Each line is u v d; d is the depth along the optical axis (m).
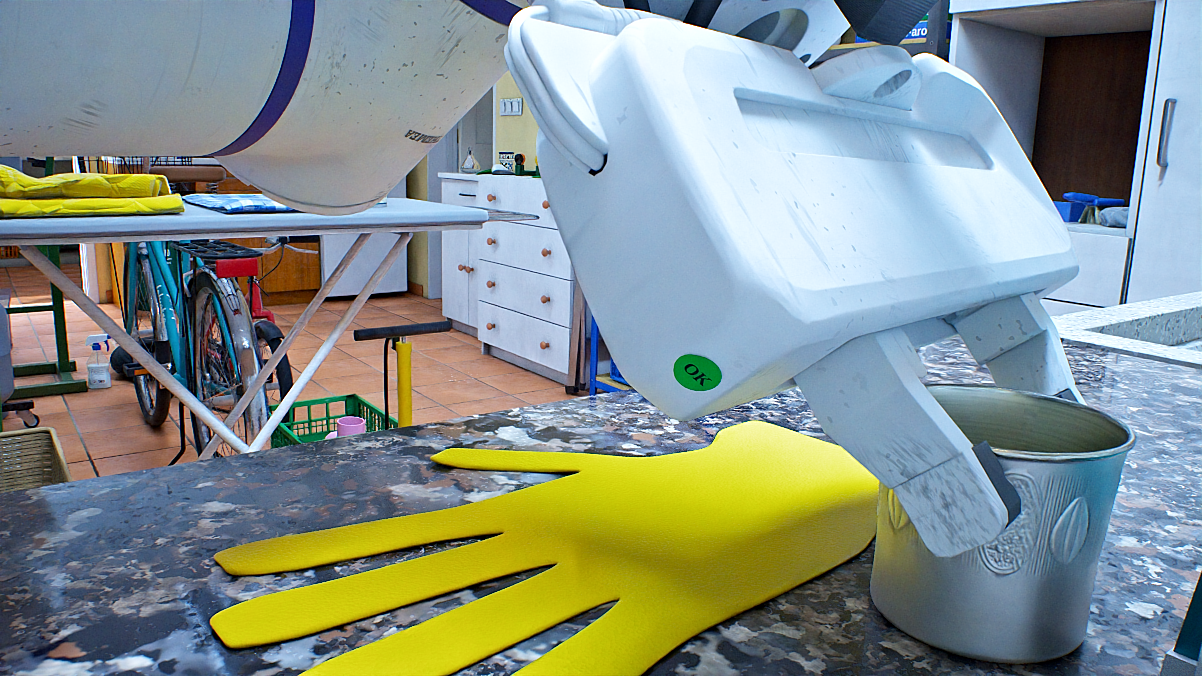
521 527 0.266
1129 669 0.202
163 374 1.436
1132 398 0.443
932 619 0.208
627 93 0.161
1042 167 2.465
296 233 1.401
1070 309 2.002
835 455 0.338
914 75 0.226
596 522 0.272
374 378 3.829
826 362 0.185
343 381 3.765
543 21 0.172
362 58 0.280
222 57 0.239
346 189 0.343
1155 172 1.826
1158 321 0.709
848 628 0.218
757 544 0.259
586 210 0.168
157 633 0.205
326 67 0.271
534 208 3.788
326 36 0.265
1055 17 2.084
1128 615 0.227
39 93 0.206
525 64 0.165
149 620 0.211
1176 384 0.474
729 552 0.254
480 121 5.761
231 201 1.374
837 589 0.238
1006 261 0.232
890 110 0.237
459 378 3.875
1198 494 0.313
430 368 4.031
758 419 0.389
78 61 0.207
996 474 0.185
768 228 0.155
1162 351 0.559
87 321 4.805
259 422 1.943
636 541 0.259
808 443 0.352
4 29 0.190
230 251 2.074
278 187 0.333
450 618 0.213
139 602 0.219
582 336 3.568
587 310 3.703
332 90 0.279
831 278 0.160
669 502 0.289
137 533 0.257
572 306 3.656
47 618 0.209
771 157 0.172
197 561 0.241
